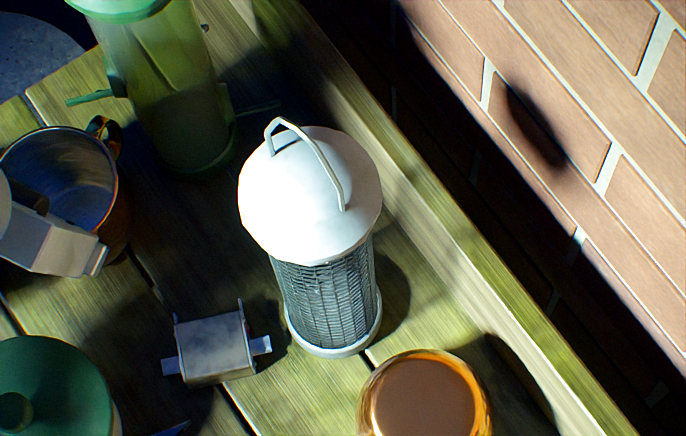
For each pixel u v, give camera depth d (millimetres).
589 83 691
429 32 885
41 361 840
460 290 895
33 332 933
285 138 687
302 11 888
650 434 996
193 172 946
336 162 670
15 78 1461
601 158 740
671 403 900
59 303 939
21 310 939
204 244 951
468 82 875
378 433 809
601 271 863
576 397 791
